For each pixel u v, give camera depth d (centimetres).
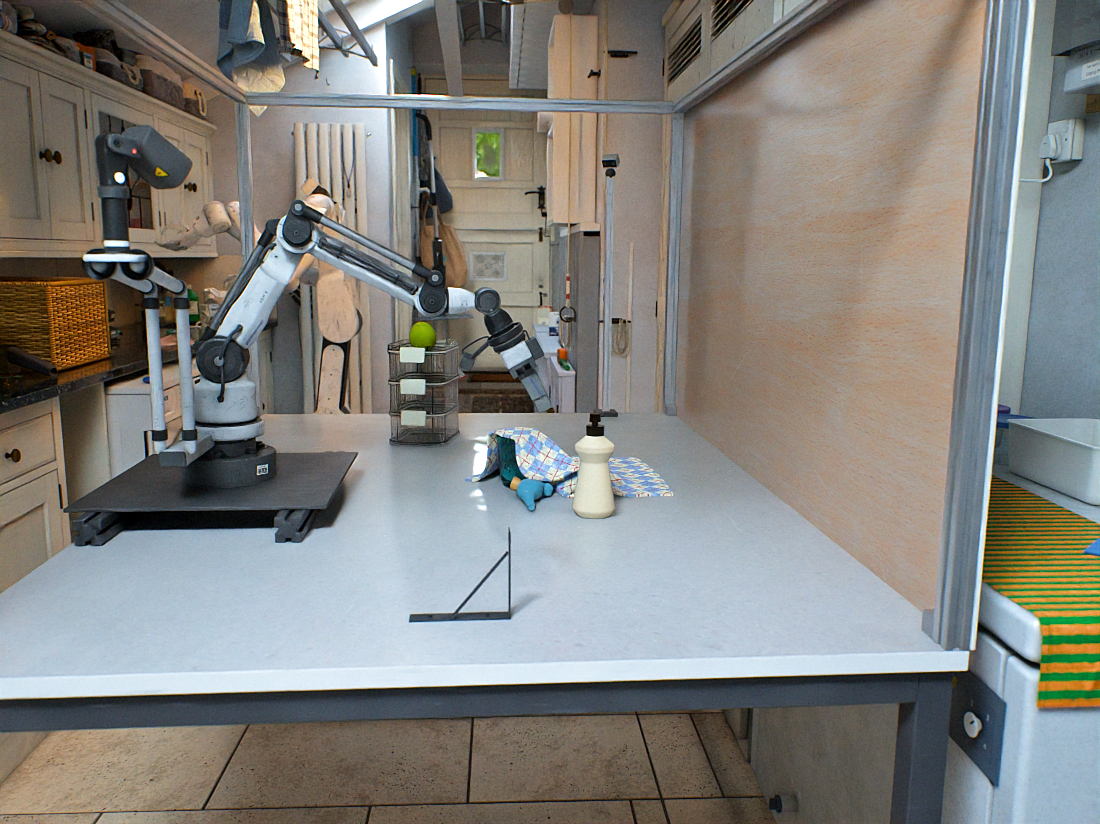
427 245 588.4
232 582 122.3
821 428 147.1
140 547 136.4
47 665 97.3
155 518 151.4
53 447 241.1
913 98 115.7
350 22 345.3
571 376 357.4
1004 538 131.6
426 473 184.2
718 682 102.3
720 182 206.8
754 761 216.5
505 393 592.5
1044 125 205.9
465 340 655.6
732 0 263.8
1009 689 107.7
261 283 153.5
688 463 195.2
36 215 284.4
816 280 148.9
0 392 223.3
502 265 648.3
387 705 99.6
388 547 137.5
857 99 132.6
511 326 164.3
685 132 240.9
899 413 120.0
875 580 125.3
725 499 166.5
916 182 115.0
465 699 100.2
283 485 154.8
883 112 124.2
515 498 165.8
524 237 643.5
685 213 241.3
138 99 358.0
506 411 595.2
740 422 192.1
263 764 225.9
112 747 233.0
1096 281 189.8
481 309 161.8
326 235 155.5
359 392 466.8
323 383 368.0
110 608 113.0
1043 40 202.7
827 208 144.1
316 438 218.0
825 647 103.6
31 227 279.5
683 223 243.7
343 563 130.2
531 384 165.2
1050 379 205.7
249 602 115.4
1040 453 162.1
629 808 209.2
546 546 138.6
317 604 114.9
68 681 95.2
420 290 159.1
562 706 101.3
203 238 440.7
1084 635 102.4
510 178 638.0
